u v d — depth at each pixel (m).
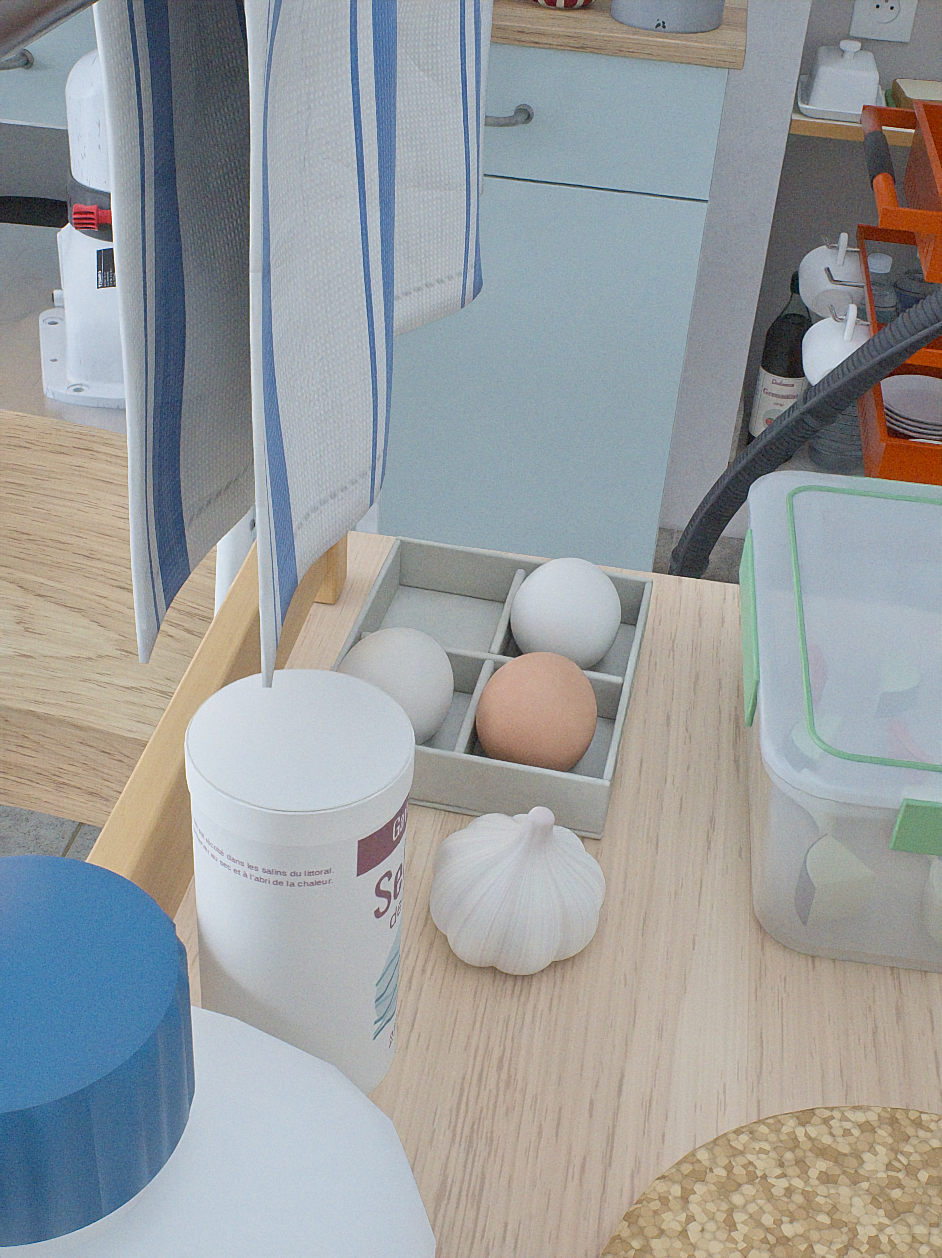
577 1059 0.459
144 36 0.246
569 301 1.719
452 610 0.643
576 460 1.828
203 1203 0.166
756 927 0.508
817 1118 0.434
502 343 1.759
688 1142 0.437
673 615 0.656
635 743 0.583
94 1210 0.152
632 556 1.889
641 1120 0.442
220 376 0.312
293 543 0.315
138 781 0.449
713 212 2.094
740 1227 0.404
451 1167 0.425
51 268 1.459
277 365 0.296
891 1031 0.475
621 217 1.656
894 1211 0.411
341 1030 0.419
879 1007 0.483
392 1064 0.453
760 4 1.937
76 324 1.231
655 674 0.620
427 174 0.411
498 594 0.648
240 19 0.296
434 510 1.896
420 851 0.527
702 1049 0.465
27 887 0.162
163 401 0.291
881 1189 0.416
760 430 2.278
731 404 2.246
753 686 0.485
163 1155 0.157
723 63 1.542
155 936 0.158
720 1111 0.446
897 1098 0.454
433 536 1.917
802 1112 0.436
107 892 0.162
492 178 1.655
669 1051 0.463
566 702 0.534
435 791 0.540
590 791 0.526
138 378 0.266
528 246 1.691
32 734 0.936
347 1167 0.184
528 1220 0.413
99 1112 0.145
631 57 1.554
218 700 0.402
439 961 0.487
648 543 1.875
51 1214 0.148
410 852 0.527
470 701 0.563
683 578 0.680
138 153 0.249
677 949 0.498
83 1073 0.143
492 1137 0.434
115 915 0.160
